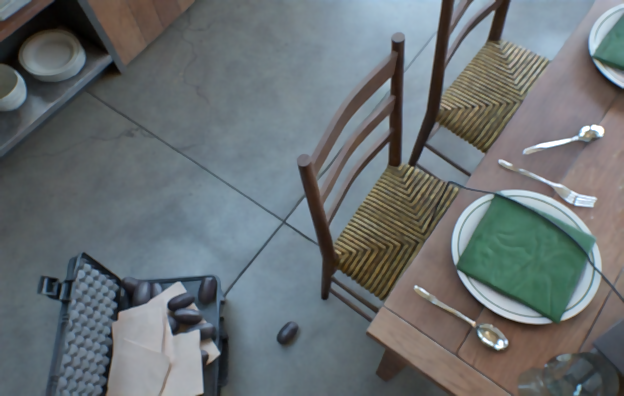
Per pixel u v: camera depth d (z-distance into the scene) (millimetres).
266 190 1966
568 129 1181
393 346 991
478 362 979
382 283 1340
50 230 1914
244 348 1728
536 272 1017
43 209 1948
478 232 1051
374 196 1444
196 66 2212
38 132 2084
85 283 1457
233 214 1927
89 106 2133
